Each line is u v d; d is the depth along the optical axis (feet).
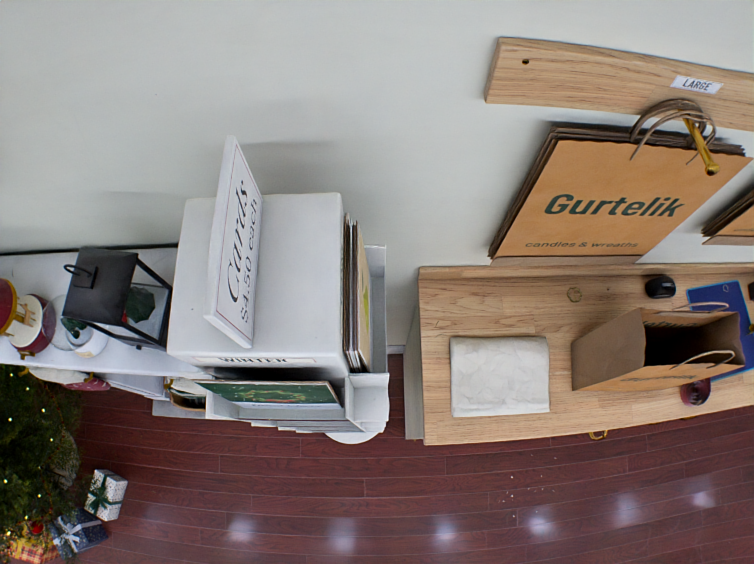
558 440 5.844
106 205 2.372
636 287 3.471
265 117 1.789
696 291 3.441
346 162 2.118
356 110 1.773
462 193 2.400
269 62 1.503
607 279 3.496
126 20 1.234
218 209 1.020
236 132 1.868
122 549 5.267
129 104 1.627
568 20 1.305
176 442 5.842
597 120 1.793
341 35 1.404
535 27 1.349
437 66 1.547
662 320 2.667
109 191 2.234
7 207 2.275
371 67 1.551
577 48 1.378
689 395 3.083
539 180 1.960
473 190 2.371
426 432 3.124
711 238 2.533
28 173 1.978
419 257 3.216
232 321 1.070
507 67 1.455
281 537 5.435
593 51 1.376
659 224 2.362
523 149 2.020
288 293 1.297
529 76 1.491
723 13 1.177
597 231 2.453
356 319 1.421
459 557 5.337
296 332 1.259
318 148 2.008
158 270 2.763
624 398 3.172
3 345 2.579
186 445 5.832
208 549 5.342
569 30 1.346
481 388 3.218
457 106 1.753
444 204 2.511
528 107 1.744
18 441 4.226
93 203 2.338
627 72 1.421
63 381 3.146
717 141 1.840
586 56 1.375
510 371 3.238
